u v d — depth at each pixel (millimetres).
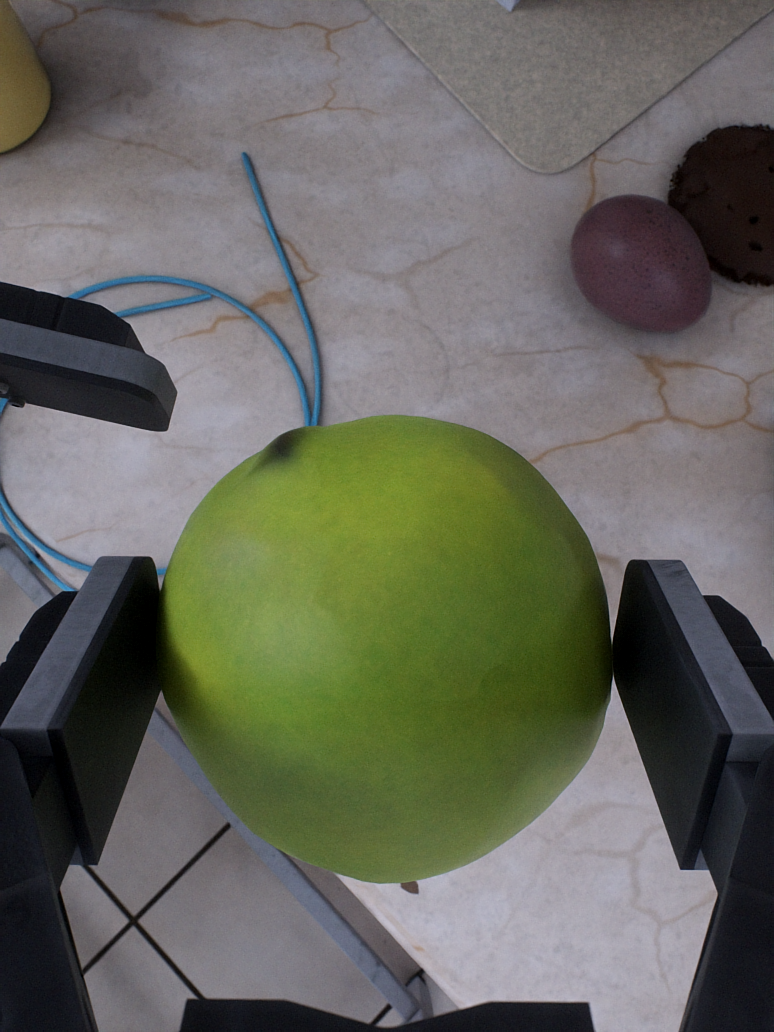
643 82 467
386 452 109
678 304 399
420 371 437
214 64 470
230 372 436
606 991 382
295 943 1177
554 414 433
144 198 454
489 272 448
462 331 441
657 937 386
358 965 1048
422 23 473
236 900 1188
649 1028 379
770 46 475
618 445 430
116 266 447
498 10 475
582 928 387
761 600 416
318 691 95
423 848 107
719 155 450
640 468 428
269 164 459
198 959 1173
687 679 95
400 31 472
